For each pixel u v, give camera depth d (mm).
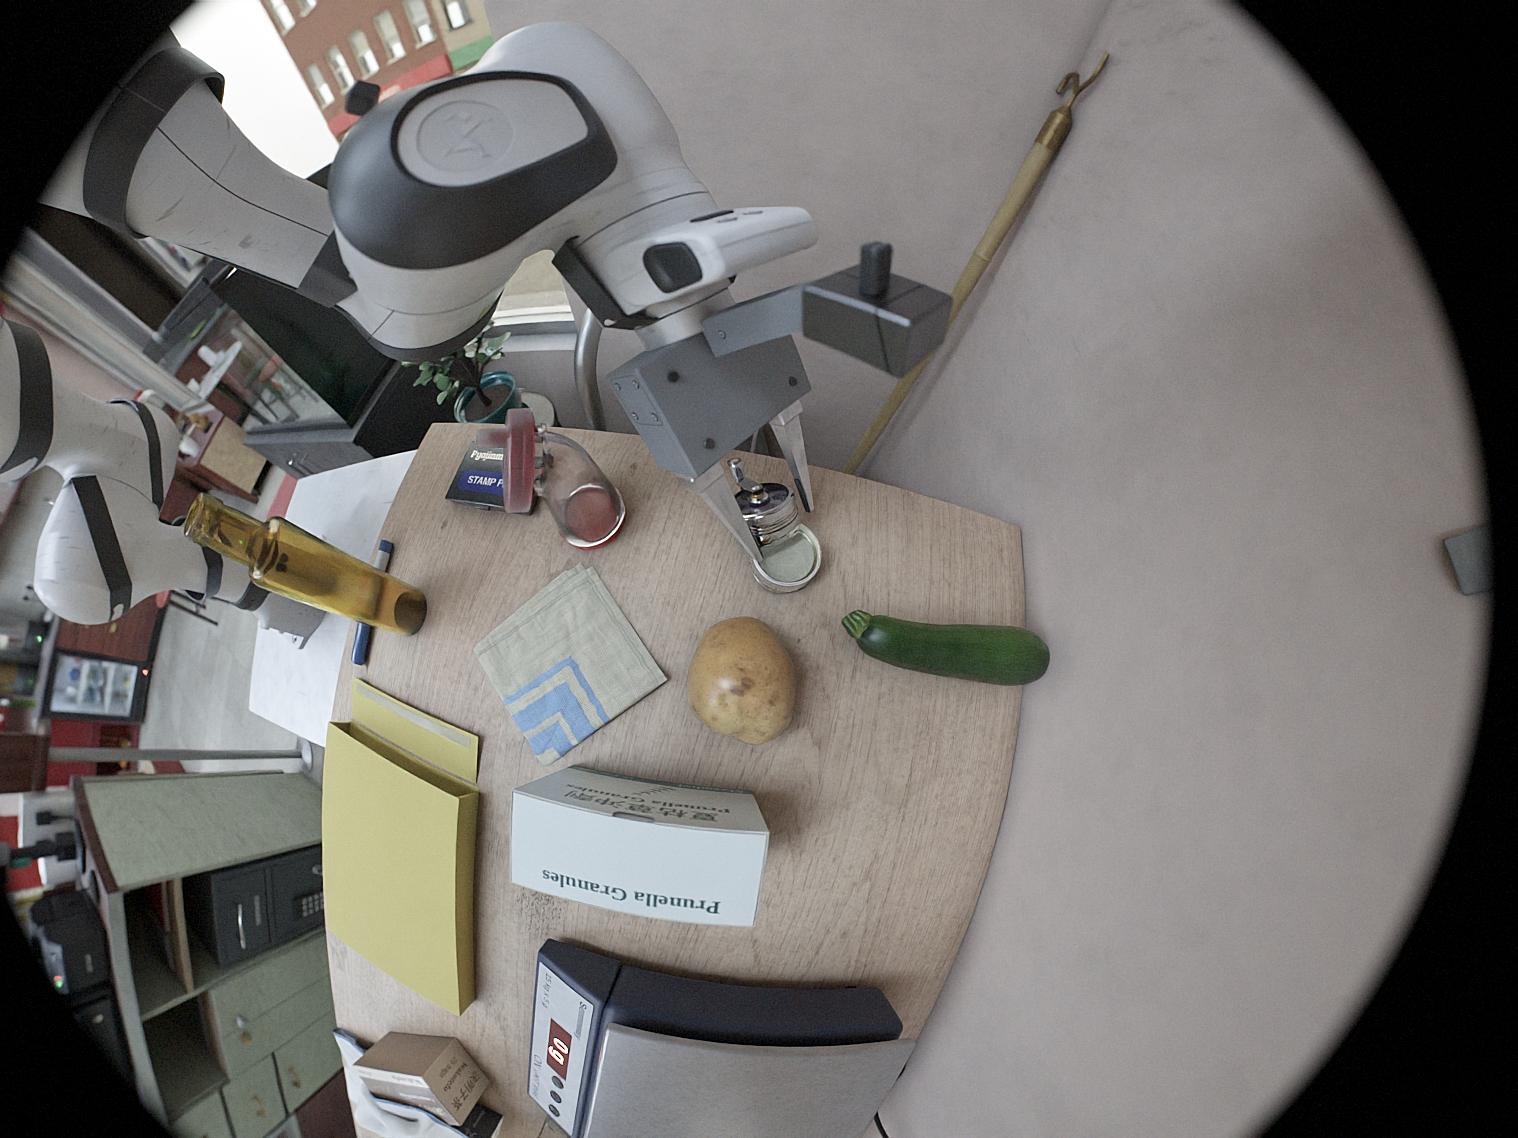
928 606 318
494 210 77
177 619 1089
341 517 432
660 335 178
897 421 821
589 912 239
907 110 211
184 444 744
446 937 192
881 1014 160
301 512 438
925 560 330
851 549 332
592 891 162
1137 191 93
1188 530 128
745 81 221
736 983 218
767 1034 149
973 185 276
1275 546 64
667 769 280
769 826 266
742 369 204
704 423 204
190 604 1131
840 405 834
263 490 1379
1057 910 146
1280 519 60
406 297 95
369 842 213
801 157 323
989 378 415
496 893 238
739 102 253
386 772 236
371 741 271
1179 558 136
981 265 342
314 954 457
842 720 291
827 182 354
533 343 817
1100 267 169
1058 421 277
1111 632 196
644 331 181
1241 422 78
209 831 333
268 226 56
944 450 564
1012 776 270
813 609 317
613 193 111
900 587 323
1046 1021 91
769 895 247
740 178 375
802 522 339
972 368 463
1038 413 311
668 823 176
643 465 355
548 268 1798
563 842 170
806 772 279
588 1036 147
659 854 170
